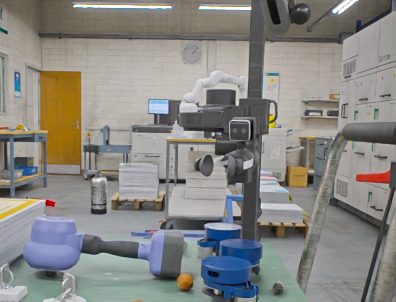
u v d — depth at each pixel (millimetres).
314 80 9552
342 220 5557
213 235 924
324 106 9606
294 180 8641
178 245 779
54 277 801
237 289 643
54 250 763
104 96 9735
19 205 988
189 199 5495
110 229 4789
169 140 4454
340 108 6342
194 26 9509
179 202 5259
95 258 920
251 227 1409
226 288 656
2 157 7841
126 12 9523
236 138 1033
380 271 637
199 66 9598
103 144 8878
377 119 5054
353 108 5824
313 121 9648
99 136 8975
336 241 4497
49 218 796
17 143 8493
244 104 1361
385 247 636
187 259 928
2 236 830
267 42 9496
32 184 8183
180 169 8754
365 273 3507
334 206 6568
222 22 9481
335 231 4942
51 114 9683
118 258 924
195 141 4447
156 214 5663
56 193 7188
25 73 8799
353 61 5872
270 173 6626
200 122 1308
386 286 632
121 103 9740
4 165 7804
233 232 921
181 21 9506
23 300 693
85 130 9831
